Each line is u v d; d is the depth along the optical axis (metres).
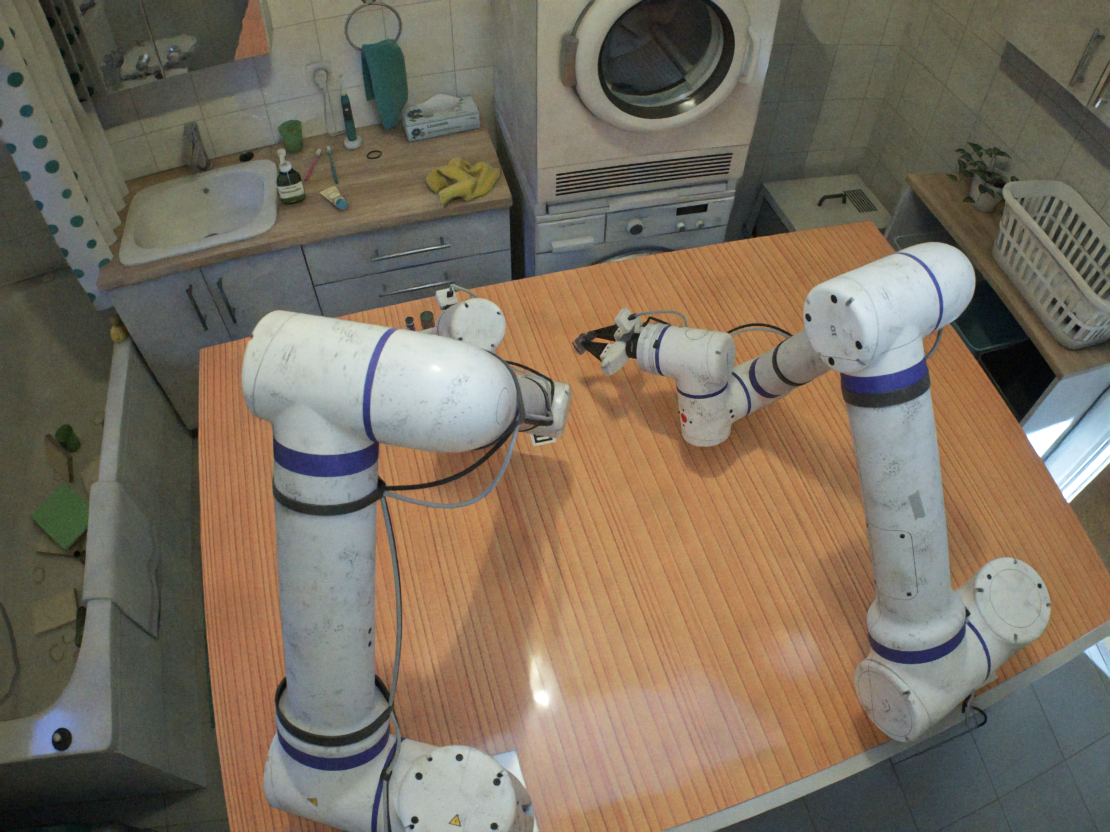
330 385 0.703
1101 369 1.753
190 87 1.930
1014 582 1.078
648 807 1.148
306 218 1.961
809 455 1.573
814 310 0.899
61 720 1.388
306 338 0.716
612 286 1.858
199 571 2.228
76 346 2.409
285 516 0.770
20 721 1.374
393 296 2.228
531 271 2.203
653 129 1.746
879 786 1.875
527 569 1.407
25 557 2.062
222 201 2.142
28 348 2.314
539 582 1.392
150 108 1.934
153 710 1.653
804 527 1.469
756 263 1.927
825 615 1.356
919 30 2.322
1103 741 1.898
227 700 1.226
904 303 0.847
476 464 0.824
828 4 2.259
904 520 0.930
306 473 0.741
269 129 2.137
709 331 1.355
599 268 1.896
